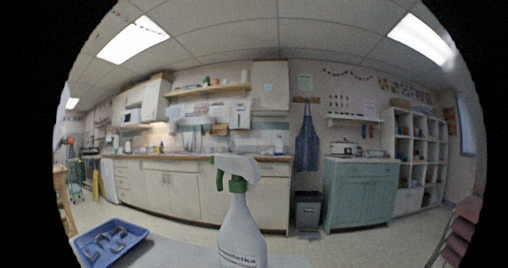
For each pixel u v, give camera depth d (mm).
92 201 1634
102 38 573
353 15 969
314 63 2079
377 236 1481
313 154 2142
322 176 2195
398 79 1964
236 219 260
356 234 1623
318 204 1847
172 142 2320
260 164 1646
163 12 813
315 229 1866
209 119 2246
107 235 282
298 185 2228
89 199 1646
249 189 1674
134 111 1946
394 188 1571
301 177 2217
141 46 1228
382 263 1002
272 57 2090
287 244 1560
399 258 977
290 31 1438
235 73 2176
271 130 2193
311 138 2128
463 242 206
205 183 1708
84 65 708
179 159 1713
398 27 857
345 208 1643
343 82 2068
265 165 1643
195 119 2261
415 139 1876
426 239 1061
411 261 855
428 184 1711
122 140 2426
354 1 763
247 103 2190
